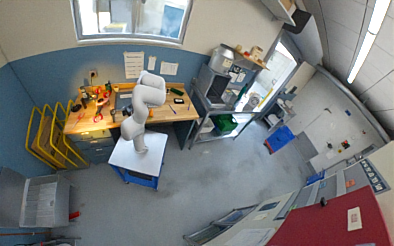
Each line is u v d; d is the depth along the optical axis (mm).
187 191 1499
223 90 1384
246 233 568
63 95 865
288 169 2413
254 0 728
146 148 921
